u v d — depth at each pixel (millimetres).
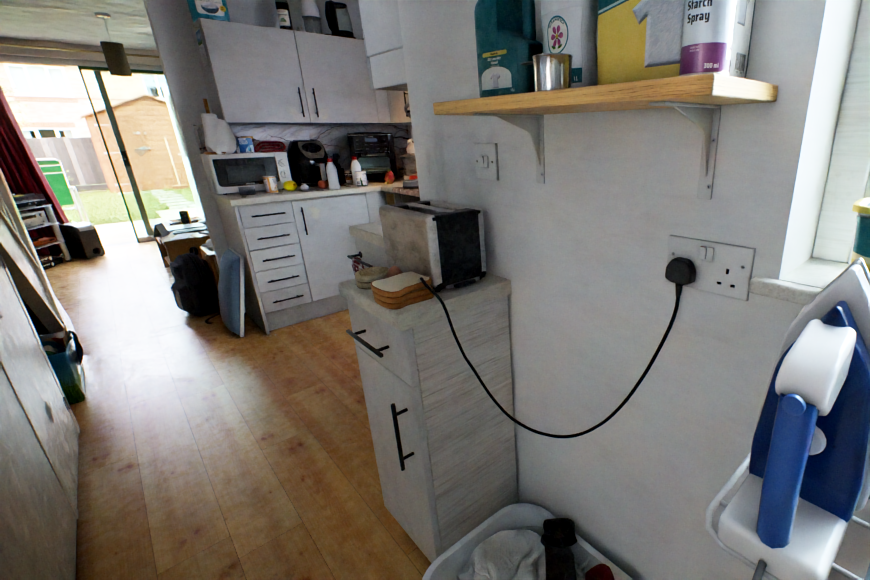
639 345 877
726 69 488
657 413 888
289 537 1455
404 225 1045
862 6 632
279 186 3012
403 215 1037
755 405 733
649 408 900
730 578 861
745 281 683
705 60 480
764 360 702
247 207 2701
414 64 1185
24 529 1094
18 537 1047
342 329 3010
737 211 673
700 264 729
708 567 894
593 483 1091
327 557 1384
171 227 4101
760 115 617
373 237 1665
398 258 1113
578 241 923
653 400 887
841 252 728
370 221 3274
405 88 1388
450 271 1037
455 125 1124
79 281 4113
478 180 1113
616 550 1093
